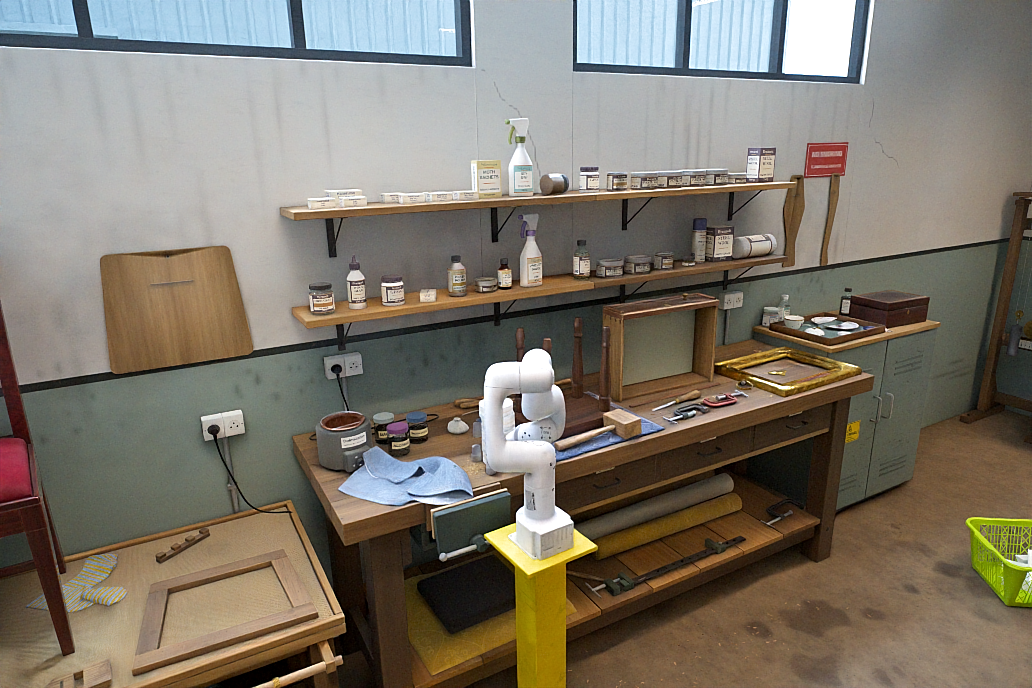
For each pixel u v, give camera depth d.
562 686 1.873
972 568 2.888
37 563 1.534
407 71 2.167
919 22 3.335
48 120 1.747
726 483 3.059
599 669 2.370
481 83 2.299
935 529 3.182
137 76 1.818
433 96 2.229
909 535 3.138
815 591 2.759
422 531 1.845
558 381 2.739
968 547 3.037
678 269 2.696
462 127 2.304
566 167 2.545
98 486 2.017
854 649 2.440
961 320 4.221
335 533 2.311
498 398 1.657
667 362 2.707
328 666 1.663
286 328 2.178
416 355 2.428
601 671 2.360
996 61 3.733
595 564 2.596
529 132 2.433
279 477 2.287
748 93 2.900
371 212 2.001
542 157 2.484
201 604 1.795
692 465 2.410
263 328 2.142
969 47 3.582
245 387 2.159
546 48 2.386
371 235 2.240
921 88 3.469
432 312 2.419
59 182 1.790
